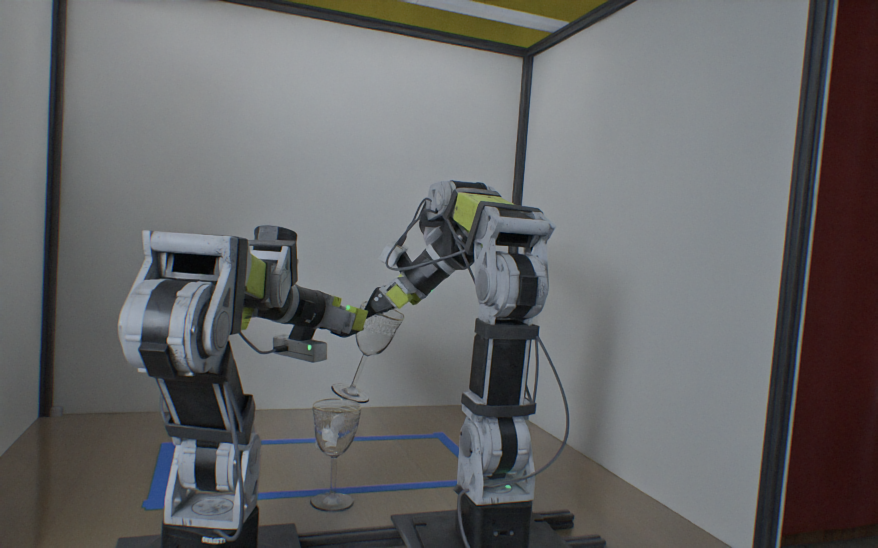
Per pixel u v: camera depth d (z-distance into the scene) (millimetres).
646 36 1085
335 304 847
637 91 1102
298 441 1167
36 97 1085
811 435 2332
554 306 1338
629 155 1115
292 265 748
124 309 507
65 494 876
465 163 1469
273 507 881
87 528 784
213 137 1281
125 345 491
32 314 1128
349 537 772
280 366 1364
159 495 893
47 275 1186
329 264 1382
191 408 586
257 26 1292
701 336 929
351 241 1394
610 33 1189
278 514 860
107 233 1231
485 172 1488
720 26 922
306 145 1344
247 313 744
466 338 1506
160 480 945
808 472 2348
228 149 1293
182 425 602
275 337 859
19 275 1042
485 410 730
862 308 2367
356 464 1070
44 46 1117
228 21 1273
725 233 894
